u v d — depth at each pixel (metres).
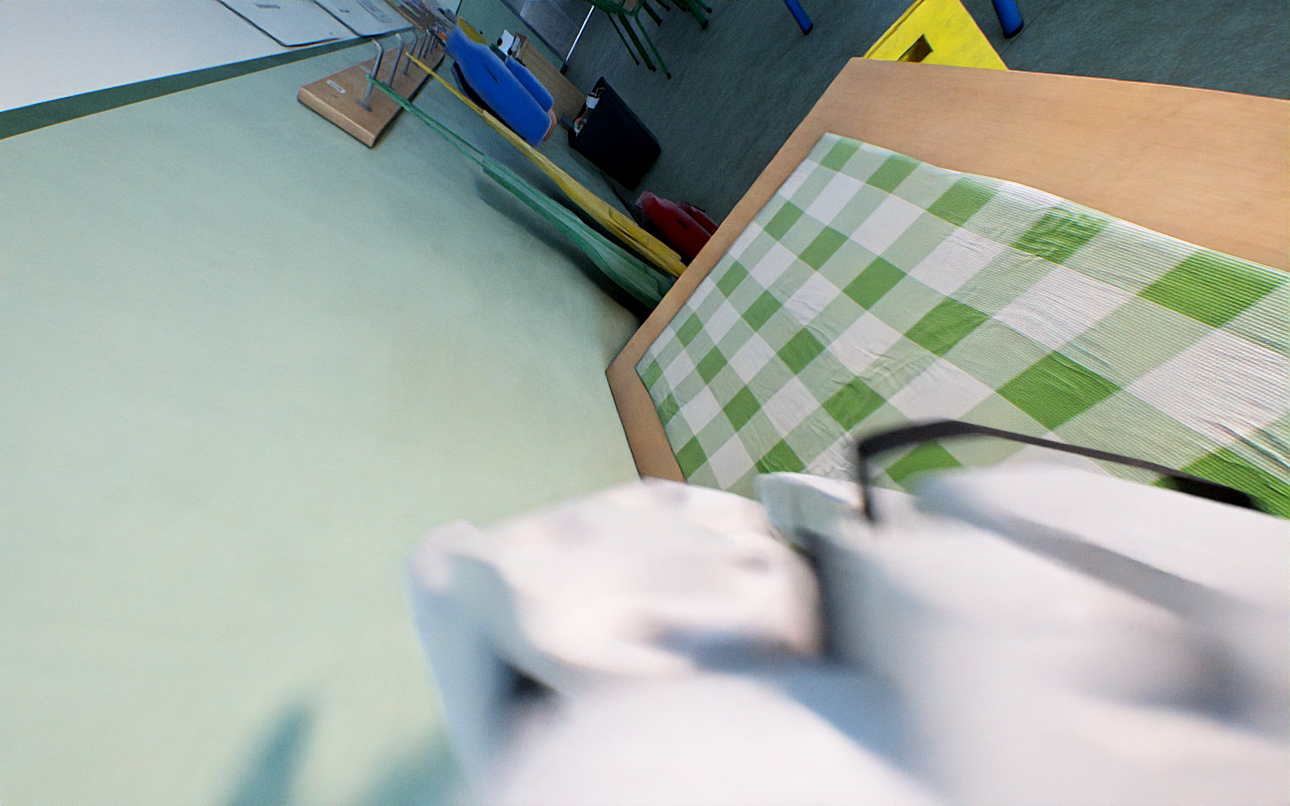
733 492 0.410
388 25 1.812
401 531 0.292
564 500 0.415
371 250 0.519
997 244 0.312
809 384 0.387
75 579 0.192
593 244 0.980
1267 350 0.209
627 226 1.533
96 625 0.186
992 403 0.281
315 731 0.202
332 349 0.370
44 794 0.153
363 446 0.320
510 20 6.097
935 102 0.396
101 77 0.440
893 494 0.076
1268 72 0.883
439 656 0.055
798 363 0.404
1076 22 1.196
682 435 0.490
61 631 0.180
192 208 0.389
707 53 2.913
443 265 0.609
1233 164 0.242
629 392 0.616
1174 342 0.233
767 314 0.457
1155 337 0.239
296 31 0.934
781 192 0.506
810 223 0.456
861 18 1.857
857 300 0.381
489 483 0.370
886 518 0.064
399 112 0.977
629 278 1.004
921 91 0.412
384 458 0.324
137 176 0.377
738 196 2.091
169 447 0.247
